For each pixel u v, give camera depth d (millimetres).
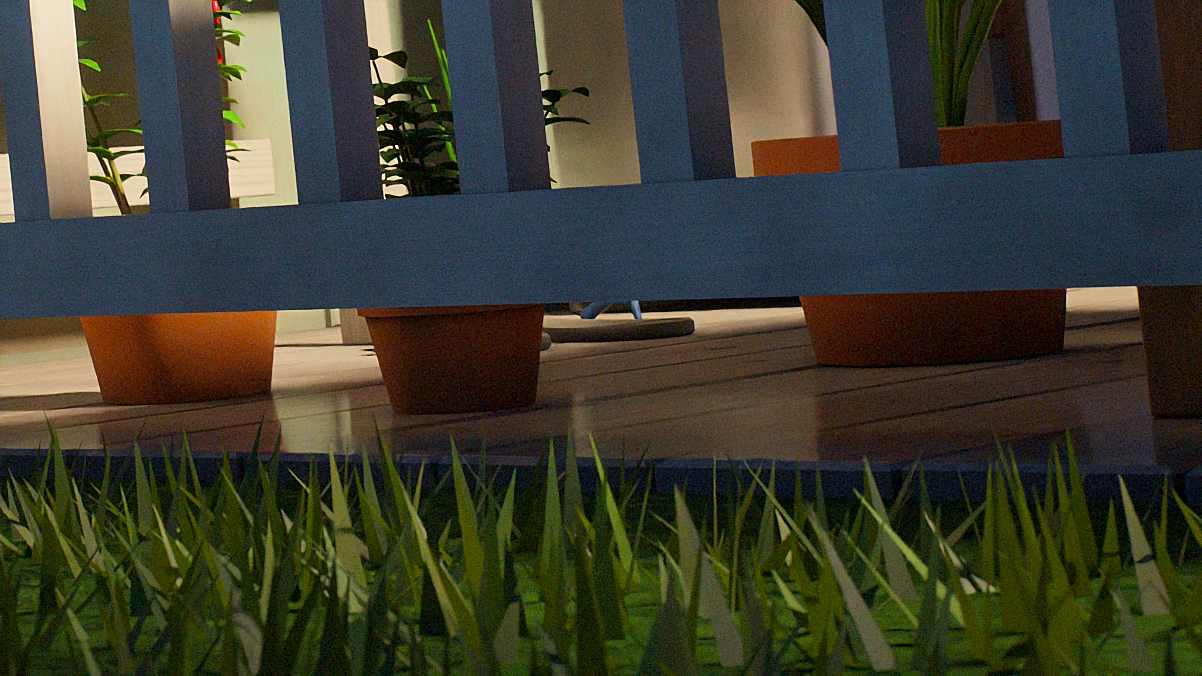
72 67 2027
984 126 2119
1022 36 4672
